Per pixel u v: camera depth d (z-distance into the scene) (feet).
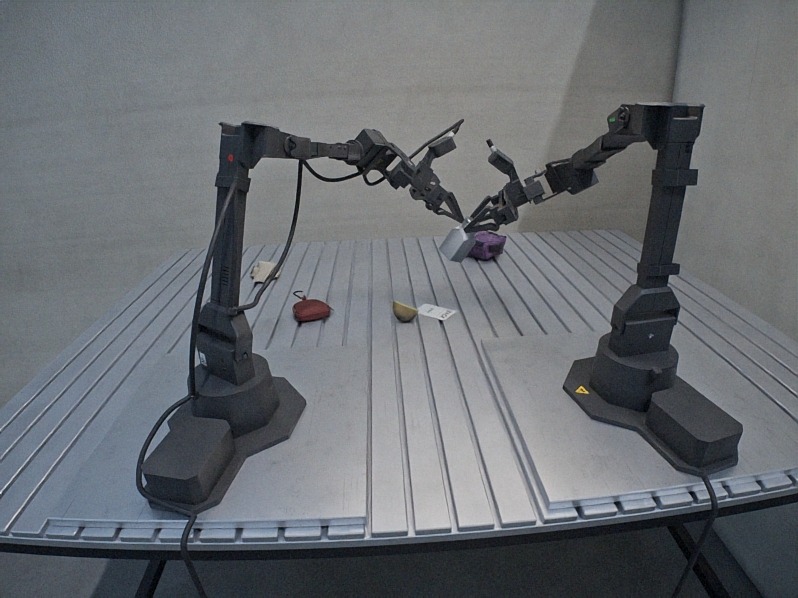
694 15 4.650
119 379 2.812
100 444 2.185
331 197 5.491
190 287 4.177
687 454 1.893
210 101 4.952
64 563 4.683
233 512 1.814
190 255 5.033
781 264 3.867
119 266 5.649
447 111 5.174
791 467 1.845
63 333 5.974
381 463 2.123
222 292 2.132
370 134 2.694
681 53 4.966
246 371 2.194
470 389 2.626
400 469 2.084
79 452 2.199
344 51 4.845
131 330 3.425
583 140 5.399
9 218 5.283
